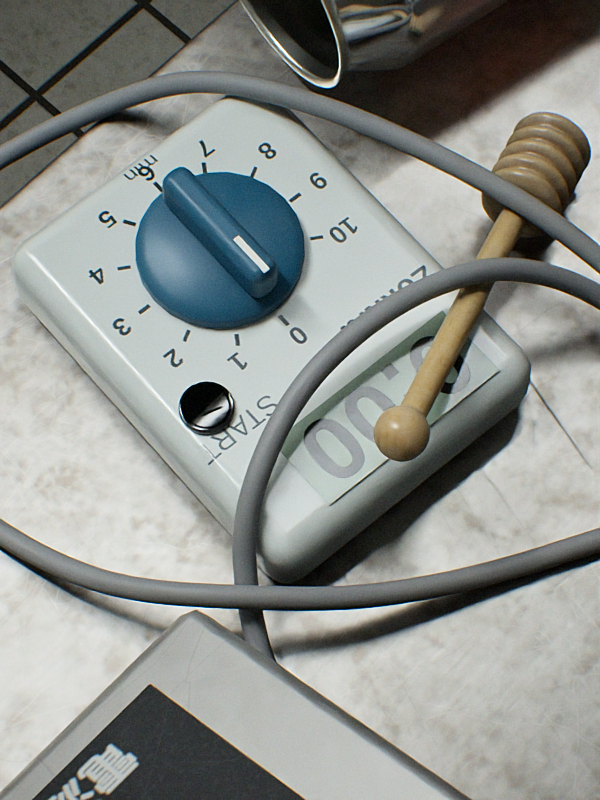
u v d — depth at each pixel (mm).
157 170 575
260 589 535
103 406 574
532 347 582
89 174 599
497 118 607
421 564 560
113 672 548
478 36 617
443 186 599
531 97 610
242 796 464
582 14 620
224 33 616
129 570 558
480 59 614
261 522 541
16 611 554
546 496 567
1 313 583
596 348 582
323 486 543
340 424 549
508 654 552
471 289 555
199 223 553
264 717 476
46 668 548
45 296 564
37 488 566
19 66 1594
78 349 563
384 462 546
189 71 589
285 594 536
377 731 544
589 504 567
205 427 547
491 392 555
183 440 549
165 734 481
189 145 577
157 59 1598
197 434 548
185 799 468
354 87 610
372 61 580
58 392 575
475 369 555
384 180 600
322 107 573
